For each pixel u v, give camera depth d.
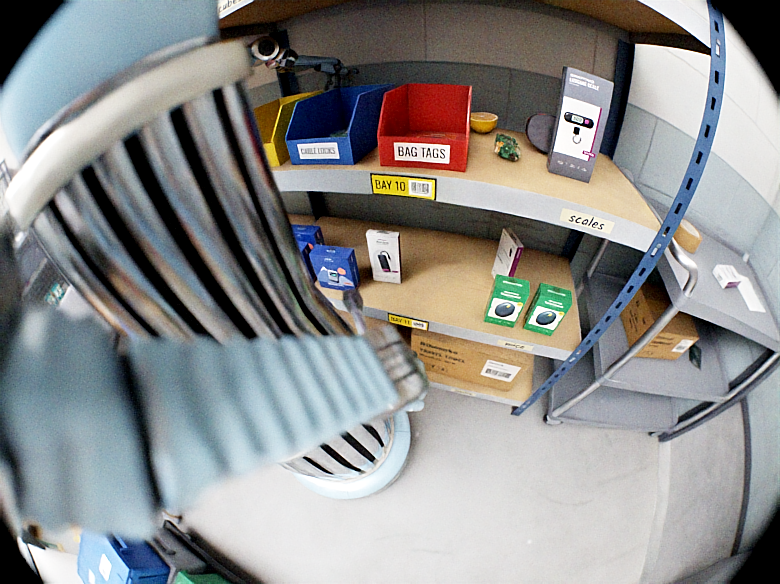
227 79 0.113
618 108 0.406
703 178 0.368
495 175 0.402
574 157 0.369
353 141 0.431
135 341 0.064
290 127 0.451
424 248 0.900
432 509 0.824
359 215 1.044
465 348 0.829
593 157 0.350
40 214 0.057
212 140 0.134
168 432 0.055
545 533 0.680
